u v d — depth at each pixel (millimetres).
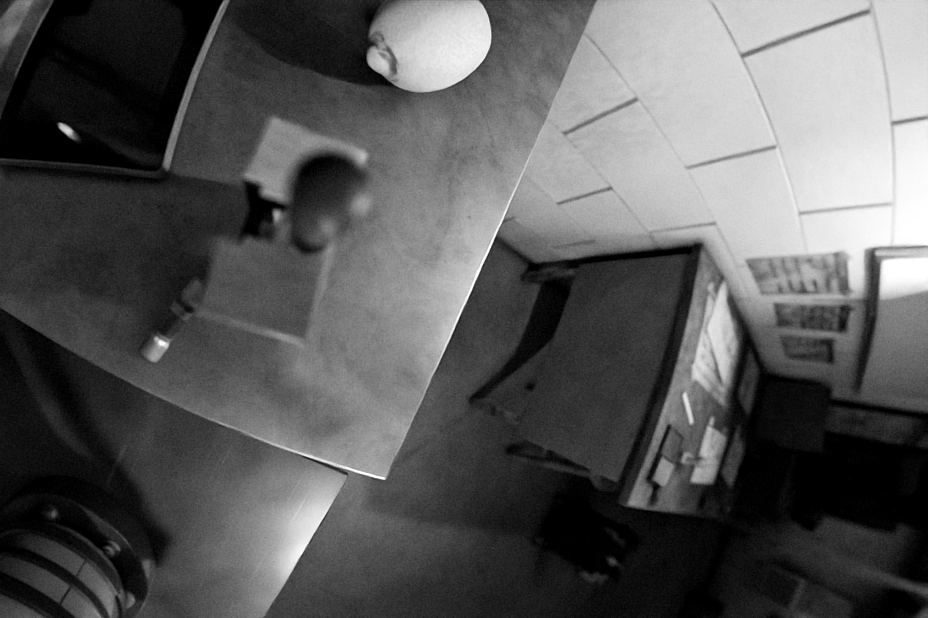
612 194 803
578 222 997
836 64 244
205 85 159
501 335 1387
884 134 261
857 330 644
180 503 307
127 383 283
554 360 1063
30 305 118
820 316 709
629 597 2240
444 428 1280
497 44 259
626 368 828
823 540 2623
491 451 1392
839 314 647
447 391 1279
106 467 266
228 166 172
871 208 370
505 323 1394
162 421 302
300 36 183
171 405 307
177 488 307
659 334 786
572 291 1136
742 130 443
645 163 652
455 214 246
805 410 1011
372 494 1150
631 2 356
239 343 182
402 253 228
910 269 375
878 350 623
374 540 1156
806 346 874
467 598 1383
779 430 1077
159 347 149
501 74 262
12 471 203
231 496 337
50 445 233
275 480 363
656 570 2440
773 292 764
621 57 454
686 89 442
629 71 471
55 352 240
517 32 270
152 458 294
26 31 90
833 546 2470
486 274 1341
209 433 327
